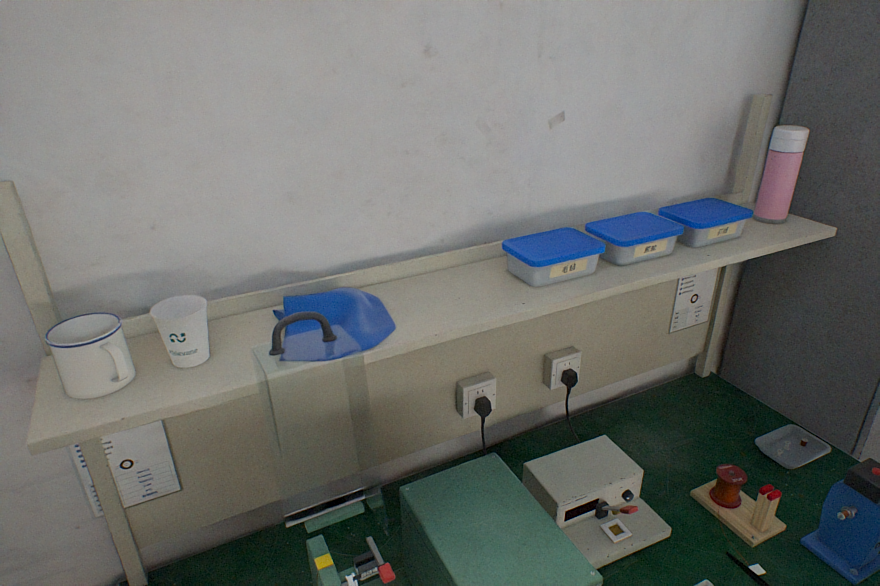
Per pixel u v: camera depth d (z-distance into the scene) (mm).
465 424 1401
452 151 1147
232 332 965
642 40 1245
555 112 1218
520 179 1245
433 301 1052
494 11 1074
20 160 847
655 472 1407
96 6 817
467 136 1149
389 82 1039
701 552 1206
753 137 1441
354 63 999
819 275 1498
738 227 1358
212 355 903
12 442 995
